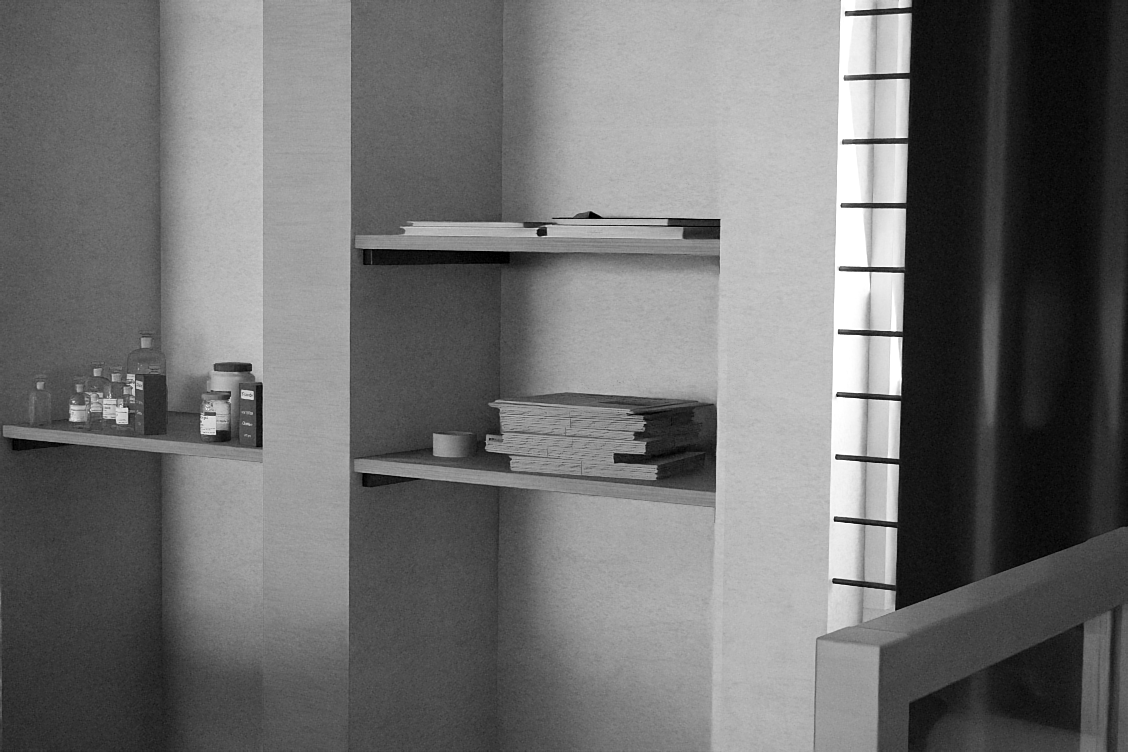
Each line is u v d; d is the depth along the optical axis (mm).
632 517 4530
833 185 3599
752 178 3690
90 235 5102
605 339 4544
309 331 4310
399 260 4334
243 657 5227
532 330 4655
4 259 4874
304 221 4300
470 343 4609
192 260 5249
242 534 5204
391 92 4321
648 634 4524
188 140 5233
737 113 3700
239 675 5238
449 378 4549
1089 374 3298
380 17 4277
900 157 3710
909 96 3382
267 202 4356
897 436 3763
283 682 4409
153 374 4741
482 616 4705
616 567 4562
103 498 5186
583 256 4564
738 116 3699
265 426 4396
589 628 4613
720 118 4346
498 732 4776
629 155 4480
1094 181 3276
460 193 4547
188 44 5214
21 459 4951
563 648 4656
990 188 3345
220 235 5188
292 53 4293
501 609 4750
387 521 4386
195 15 5194
